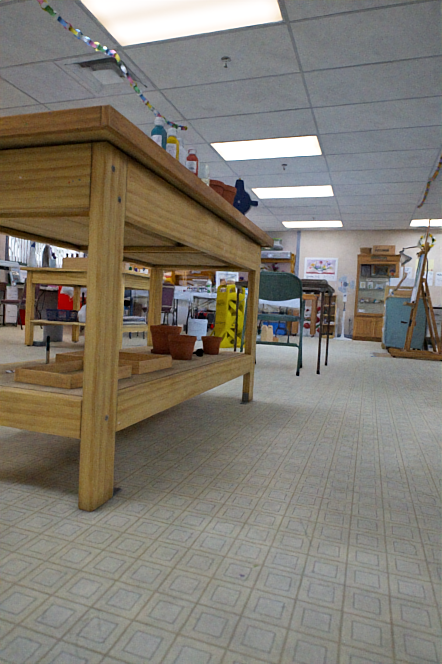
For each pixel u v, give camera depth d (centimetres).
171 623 65.9
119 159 101.0
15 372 118.1
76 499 105.8
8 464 126.0
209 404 220.0
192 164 142.6
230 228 181.8
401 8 265.8
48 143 101.2
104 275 98.3
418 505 112.6
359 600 73.5
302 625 66.9
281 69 339.0
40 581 74.1
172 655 59.8
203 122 442.3
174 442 154.8
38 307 925.9
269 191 681.3
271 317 353.4
